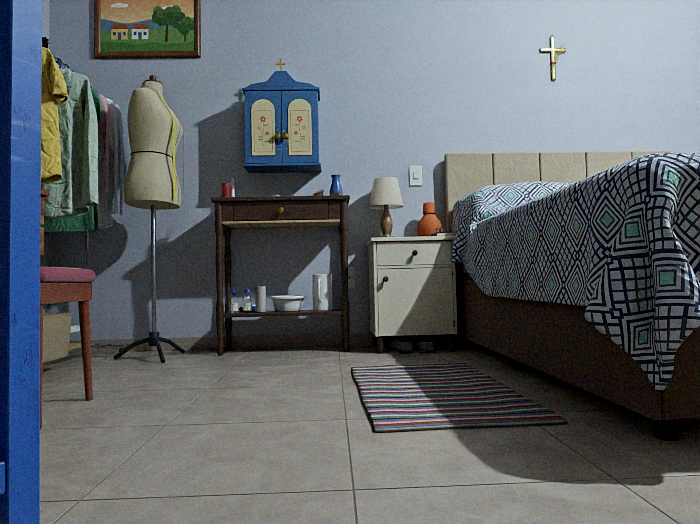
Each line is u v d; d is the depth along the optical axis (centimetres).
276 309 287.8
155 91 267.1
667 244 108.7
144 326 304.5
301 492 95.1
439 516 84.2
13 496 53.4
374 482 99.1
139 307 304.9
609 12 325.6
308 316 308.8
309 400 168.6
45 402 173.8
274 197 280.2
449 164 307.9
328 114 315.0
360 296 310.7
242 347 305.4
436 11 320.8
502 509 86.2
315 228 311.4
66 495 95.9
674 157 117.5
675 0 327.9
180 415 152.9
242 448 121.2
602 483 95.9
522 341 193.2
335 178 301.5
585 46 323.9
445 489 95.0
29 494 55.0
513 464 106.8
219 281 278.7
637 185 117.9
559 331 161.4
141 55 309.7
